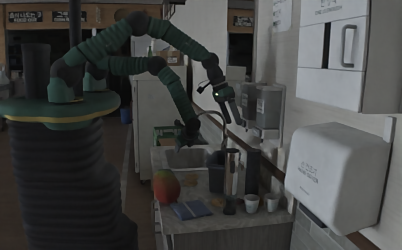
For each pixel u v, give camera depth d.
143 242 2.308
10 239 2.222
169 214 1.121
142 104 3.197
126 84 12.647
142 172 3.348
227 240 1.101
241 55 1.638
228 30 1.860
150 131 3.273
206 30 2.554
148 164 3.343
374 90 0.607
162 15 6.681
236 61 1.725
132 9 6.909
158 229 1.697
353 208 0.671
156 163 1.680
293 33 1.111
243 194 1.305
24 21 6.471
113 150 4.681
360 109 0.609
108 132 5.827
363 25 0.578
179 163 1.969
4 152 4.390
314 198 0.735
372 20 0.574
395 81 0.613
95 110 1.113
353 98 0.620
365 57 0.587
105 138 5.380
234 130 1.860
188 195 1.287
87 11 6.719
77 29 1.202
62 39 11.759
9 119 1.139
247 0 1.517
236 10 1.695
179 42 1.117
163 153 1.850
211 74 1.181
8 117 1.045
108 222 1.278
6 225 2.417
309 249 1.027
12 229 2.365
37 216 1.237
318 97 0.751
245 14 1.554
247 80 1.558
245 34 1.565
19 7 6.395
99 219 1.256
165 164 1.656
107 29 1.044
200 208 1.158
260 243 1.133
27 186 1.195
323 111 0.940
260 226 1.117
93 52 1.034
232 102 1.176
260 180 1.419
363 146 0.653
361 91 0.600
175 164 1.964
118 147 4.848
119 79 12.549
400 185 0.640
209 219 1.091
